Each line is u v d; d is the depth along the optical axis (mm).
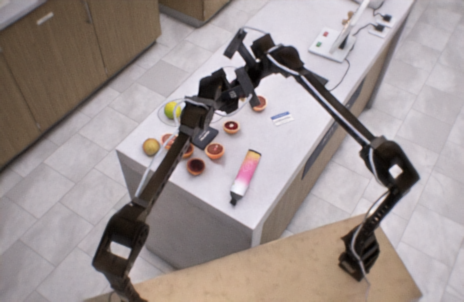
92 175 2767
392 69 3421
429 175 2813
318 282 1512
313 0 2381
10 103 2506
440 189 2749
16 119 2598
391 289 1502
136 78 3309
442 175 2815
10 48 2339
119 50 3113
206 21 3741
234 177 1667
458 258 2470
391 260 1566
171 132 1797
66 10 2544
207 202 1599
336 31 2186
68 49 2696
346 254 1507
